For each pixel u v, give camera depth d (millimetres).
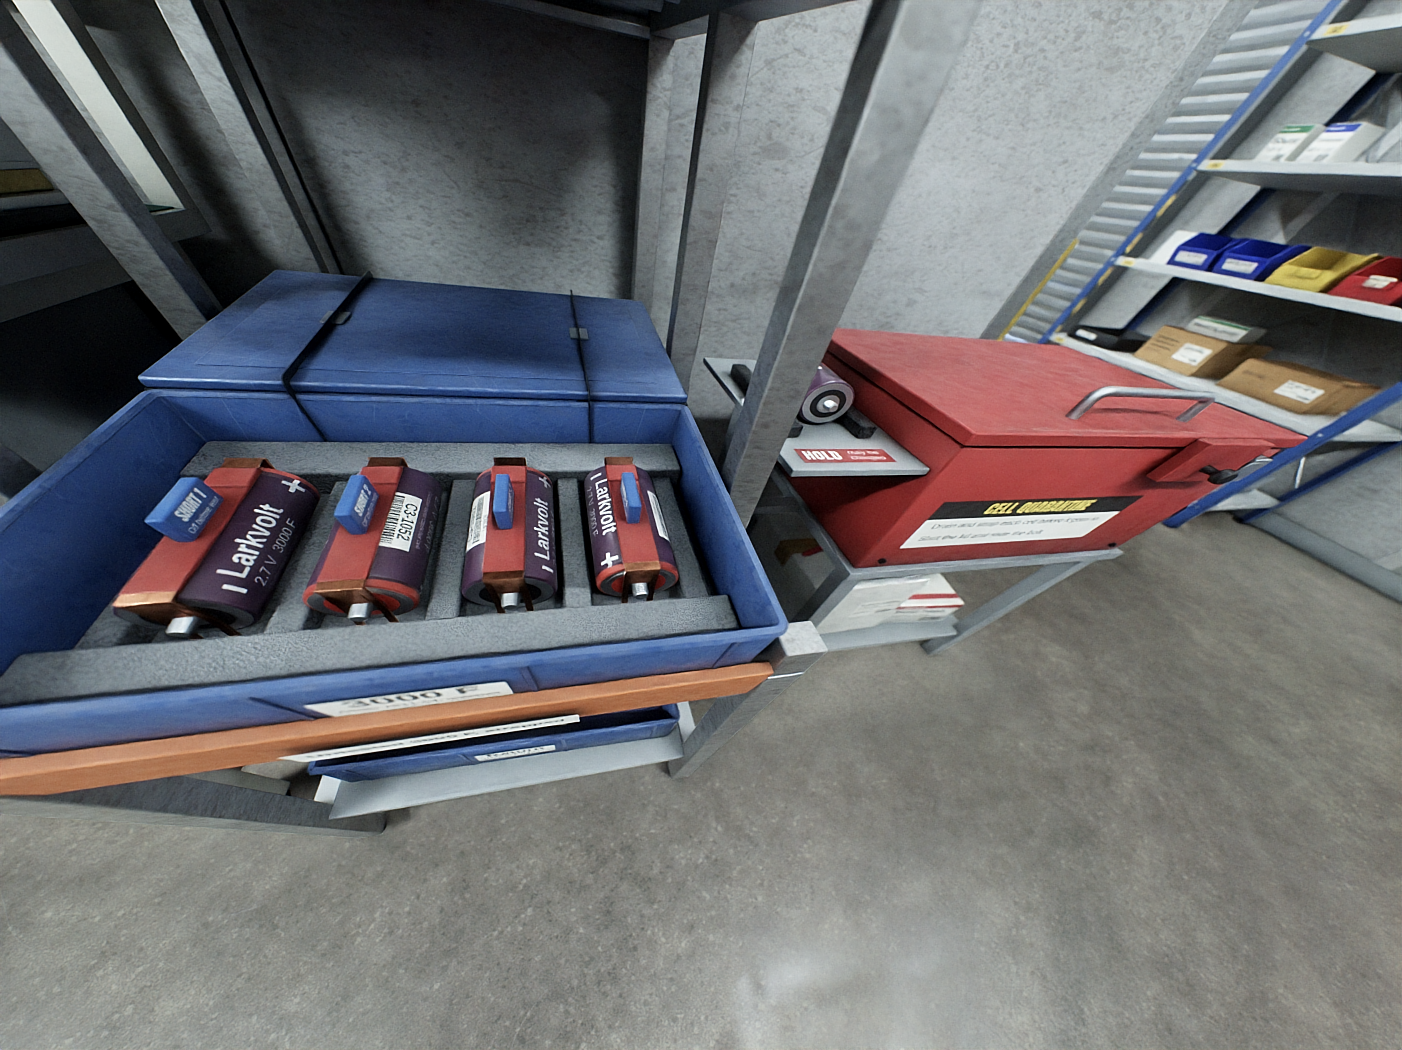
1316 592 1470
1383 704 1114
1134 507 581
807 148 631
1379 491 1514
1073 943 657
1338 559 1603
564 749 589
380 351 389
